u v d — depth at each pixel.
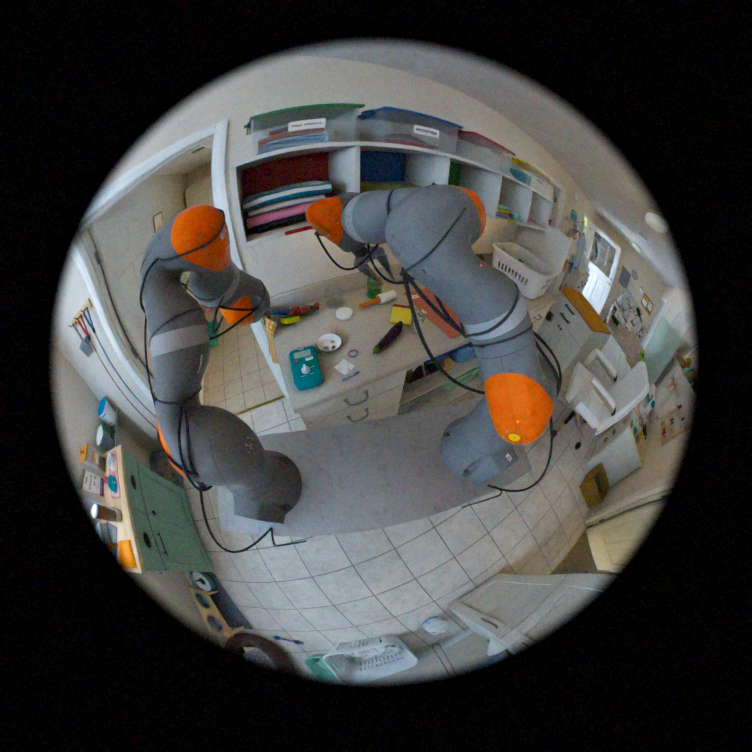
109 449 0.446
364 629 0.568
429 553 1.080
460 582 0.873
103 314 0.388
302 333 1.040
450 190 0.277
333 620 0.632
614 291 2.775
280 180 0.671
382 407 1.172
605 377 2.010
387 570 1.005
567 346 1.820
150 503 0.547
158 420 0.273
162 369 0.258
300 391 0.836
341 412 1.011
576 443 1.456
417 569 1.000
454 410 0.837
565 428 1.613
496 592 0.539
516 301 0.327
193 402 0.355
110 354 0.554
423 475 0.679
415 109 0.521
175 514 0.776
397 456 0.723
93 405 0.414
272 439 0.743
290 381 0.864
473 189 0.939
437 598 0.794
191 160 0.899
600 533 0.505
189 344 0.290
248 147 0.457
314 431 0.775
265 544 1.056
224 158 0.428
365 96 0.398
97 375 0.468
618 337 1.515
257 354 2.162
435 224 0.276
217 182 0.511
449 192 0.274
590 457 1.339
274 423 1.692
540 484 1.309
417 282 1.355
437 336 1.042
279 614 0.572
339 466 0.697
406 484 0.660
